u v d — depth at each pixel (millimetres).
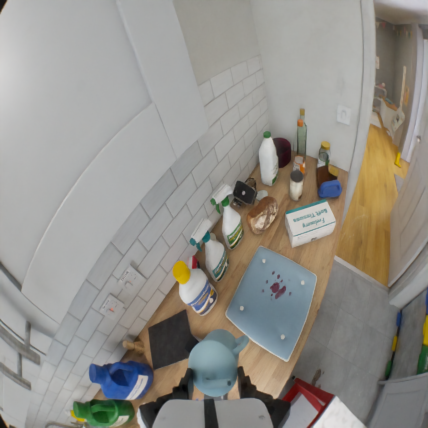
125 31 100
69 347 324
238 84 678
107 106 120
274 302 513
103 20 76
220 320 575
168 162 193
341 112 589
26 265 70
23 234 66
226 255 662
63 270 110
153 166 178
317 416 261
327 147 680
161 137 174
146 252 560
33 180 72
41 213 85
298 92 728
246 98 753
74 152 105
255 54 707
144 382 435
